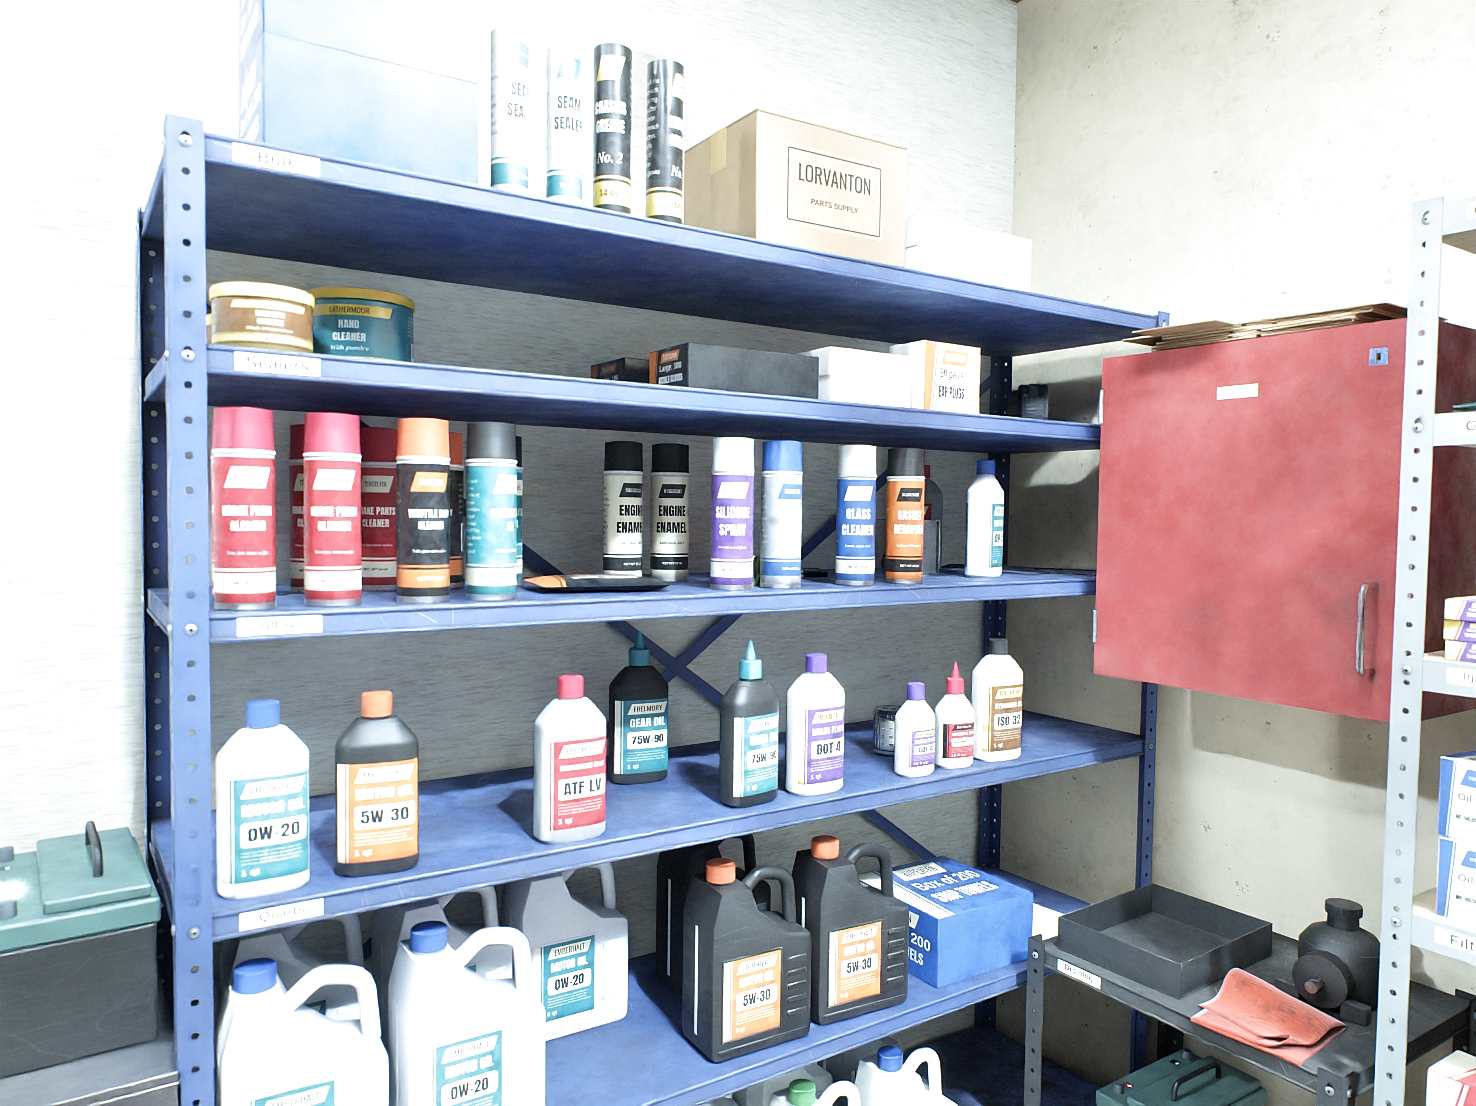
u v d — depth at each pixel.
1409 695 1.357
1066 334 2.130
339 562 1.241
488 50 1.761
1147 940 1.908
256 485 1.186
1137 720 2.235
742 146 1.588
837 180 1.637
